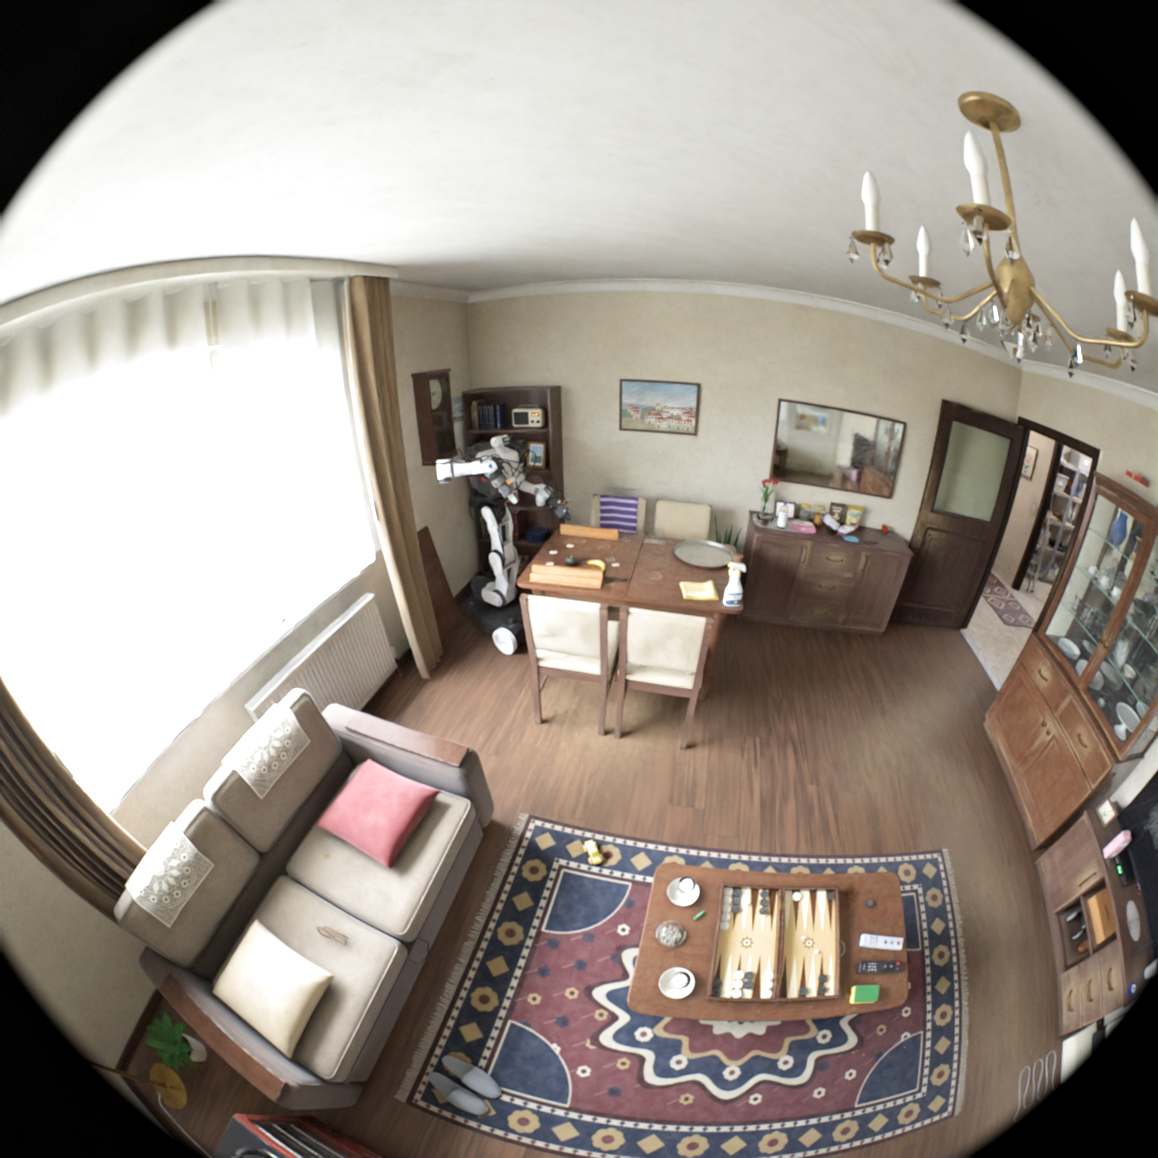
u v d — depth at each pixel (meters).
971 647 2.893
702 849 1.773
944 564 2.904
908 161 0.427
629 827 1.910
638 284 2.676
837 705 2.530
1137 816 0.534
